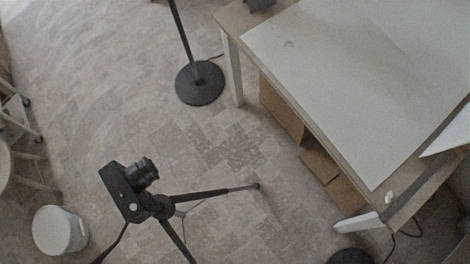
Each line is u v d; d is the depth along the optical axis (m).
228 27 1.059
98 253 1.541
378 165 0.889
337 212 1.568
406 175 0.877
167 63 1.876
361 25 1.042
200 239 1.556
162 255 1.534
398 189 0.866
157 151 1.709
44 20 2.079
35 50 1.990
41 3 2.149
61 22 2.053
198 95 1.781
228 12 1.080
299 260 1.502
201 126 1.742
